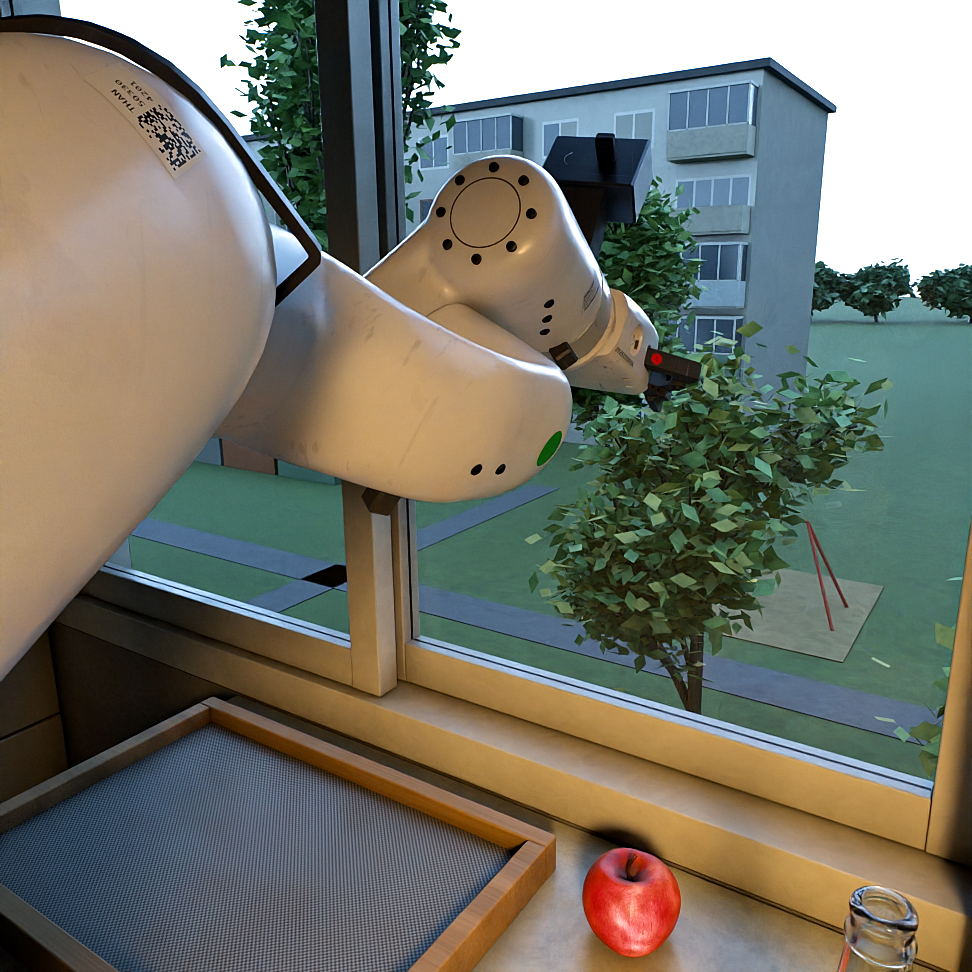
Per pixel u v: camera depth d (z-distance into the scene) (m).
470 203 0.408
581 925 0.639
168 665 1.076
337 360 0.303
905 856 0.638
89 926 0.623
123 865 0.687
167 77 0.179
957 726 0.606
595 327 0.497
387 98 0.773
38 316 0.137
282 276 0.283
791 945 0.619
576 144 0.554
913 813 0.638
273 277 0.195
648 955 0.611
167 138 0.164
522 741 0.800
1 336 0.132
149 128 0.160
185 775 0.810
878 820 0.655
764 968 0.598
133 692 1.137
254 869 0.680
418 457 0.333
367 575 0.853
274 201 0.198
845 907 0.627
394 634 0.888
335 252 0.784
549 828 0.751
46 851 0.705
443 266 0.413
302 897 0.649
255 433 0.311
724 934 0.629
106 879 0.671
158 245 0.158
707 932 0.631
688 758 0.738
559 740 0.801
